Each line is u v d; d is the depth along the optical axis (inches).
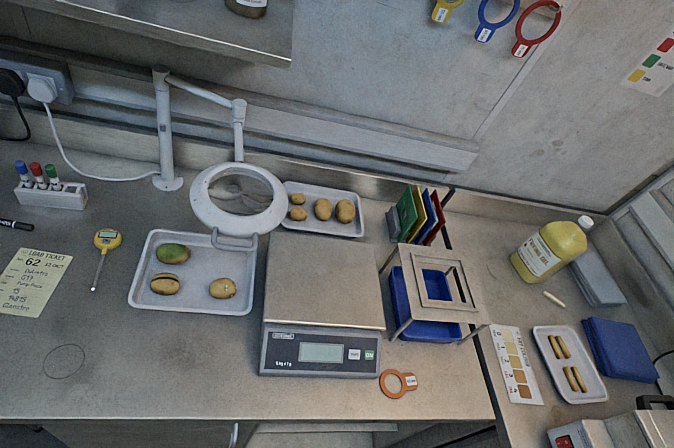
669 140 46.35
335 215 45.47
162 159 38.22
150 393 28.51
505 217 54.20
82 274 32.47
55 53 32.52
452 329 39.38
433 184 48.71
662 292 49.11
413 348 37.53
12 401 25.81
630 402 41.28
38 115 36.82
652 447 29.10
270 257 34.73
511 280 47.63
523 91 39.64
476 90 39.19
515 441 34.67
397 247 38.40
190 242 37.23
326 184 46.70
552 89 39.67
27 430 51.95
